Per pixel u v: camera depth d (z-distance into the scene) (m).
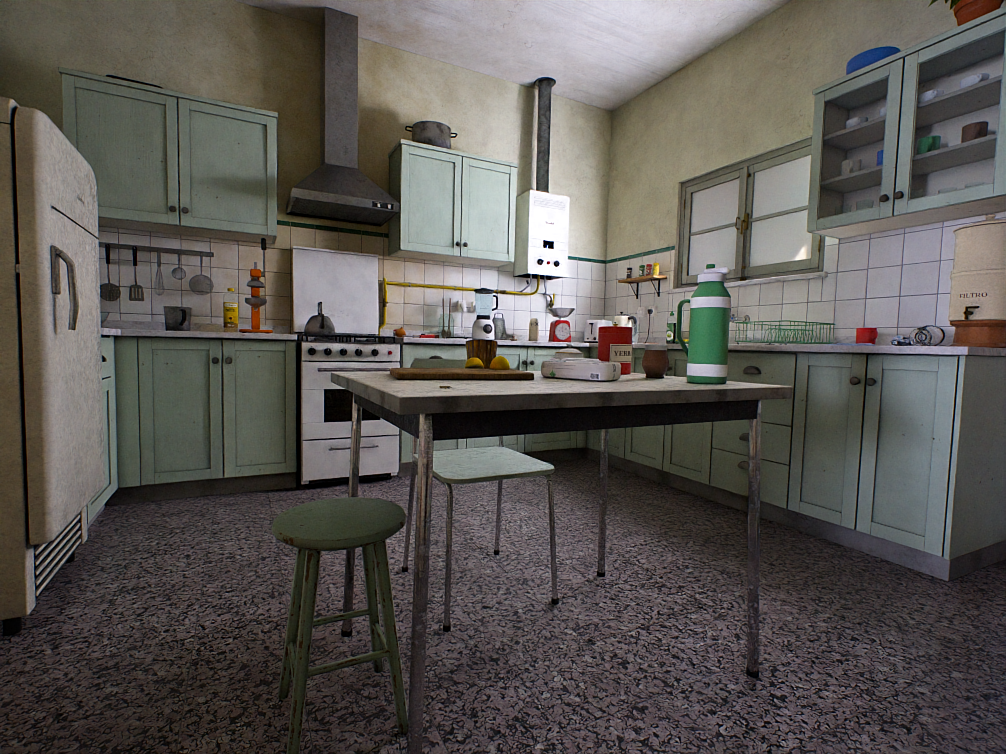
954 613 1.668
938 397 1.876
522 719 1.148
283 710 1.159
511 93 3.961
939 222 2.341
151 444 2.548
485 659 1.364
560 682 1.278
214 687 1.230
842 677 1.324
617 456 3.573
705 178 3.557
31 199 1.359
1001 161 1.924
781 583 1.855
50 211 1.414
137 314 2.960
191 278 3.023
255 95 3.165
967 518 1.899
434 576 1.845
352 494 1.424
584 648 1.425
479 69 3.784
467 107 3.804
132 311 2.948
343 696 1.209
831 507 2.227
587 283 4.403
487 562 1.975
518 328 4.122
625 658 1.384
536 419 0.980
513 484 3.097
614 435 3.521
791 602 1.715
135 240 2.932
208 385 2.651
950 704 1.231
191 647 1.387
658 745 1.082
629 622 1.566
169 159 2.732
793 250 3.012
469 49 3.531
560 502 2.760
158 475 2.570
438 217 3.448
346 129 3.216
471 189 3.543
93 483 1.795
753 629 1.309
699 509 2.695
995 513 2.009
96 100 2.583
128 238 2.916
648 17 3.146
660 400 1.065
